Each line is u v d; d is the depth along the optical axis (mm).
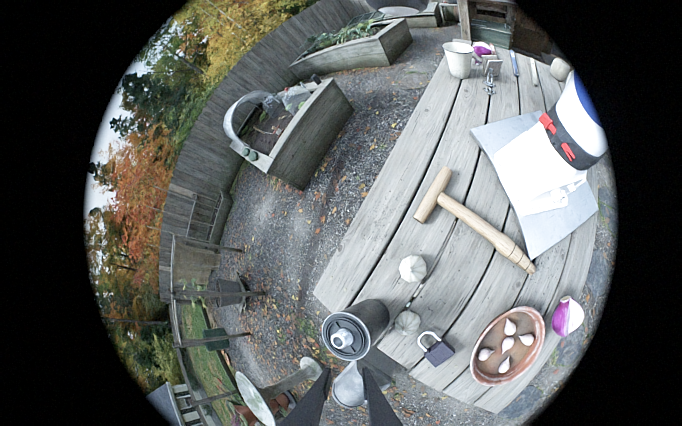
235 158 2739
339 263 360
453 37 1176
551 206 139
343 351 190
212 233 2496
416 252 289
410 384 762
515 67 179
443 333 224
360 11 1936
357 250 347
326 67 2108
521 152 151
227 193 2808
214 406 2962
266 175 2168
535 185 138
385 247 326
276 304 1529
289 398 1121
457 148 285
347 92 1795
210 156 2254
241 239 2176
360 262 337
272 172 1287
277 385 745
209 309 2730
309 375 1007
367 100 1581
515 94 201
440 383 185
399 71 1482
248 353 1667
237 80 1841
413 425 569
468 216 233
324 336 208
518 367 102
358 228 357
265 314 1596
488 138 237
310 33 2096
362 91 1663
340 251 365
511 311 149
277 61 2155
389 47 1356
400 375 825
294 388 1175
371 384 76
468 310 214
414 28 1653
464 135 280
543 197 146
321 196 1538
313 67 2202
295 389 1164
